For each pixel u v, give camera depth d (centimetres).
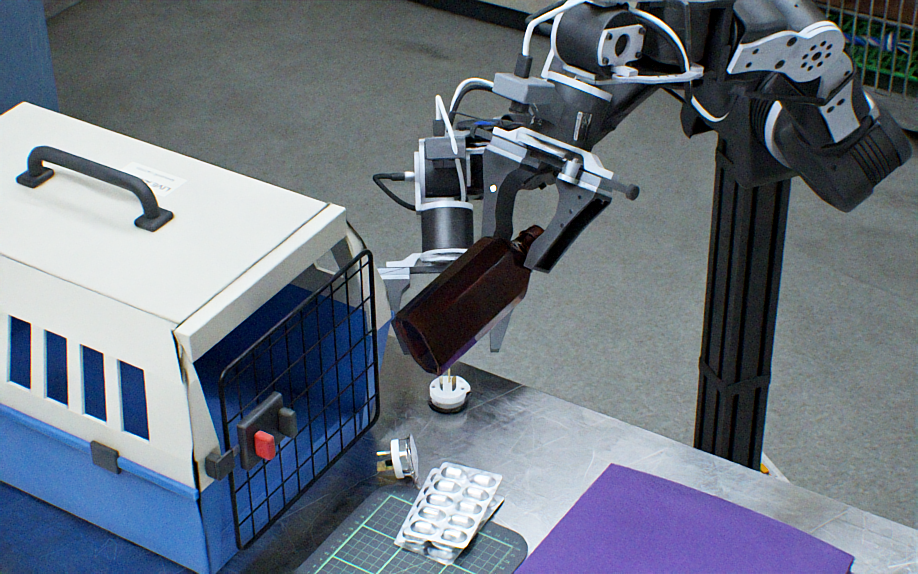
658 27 147.1
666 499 168.8
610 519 166.5
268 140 412.5
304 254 163.9
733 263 197.0
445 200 190.9
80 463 165.2
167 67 443.2
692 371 337.8
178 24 462.8
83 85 436.1
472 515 170.1
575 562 161.5
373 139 412.1
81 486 168.3
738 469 177.7
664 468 178.0
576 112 144.7
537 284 362.5
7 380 164.5
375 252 373.2
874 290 358.8
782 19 151.8
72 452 164.7
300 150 408.5
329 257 371.9
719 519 166.2
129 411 186.0
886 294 357.6
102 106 427.2
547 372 338.3
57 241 163.2
